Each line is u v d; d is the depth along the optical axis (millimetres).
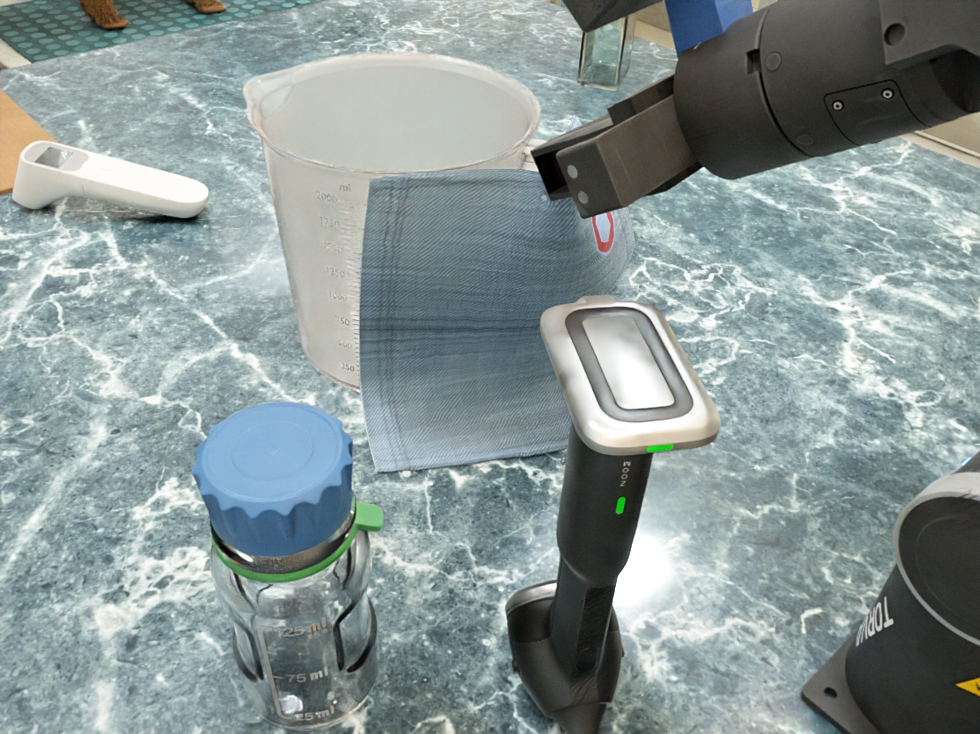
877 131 296
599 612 337
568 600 338
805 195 770
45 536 452
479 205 437
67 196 686
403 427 514
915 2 255
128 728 376
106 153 775
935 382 579
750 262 682
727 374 576
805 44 291
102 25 1301
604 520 299
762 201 759
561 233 436
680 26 332
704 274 667
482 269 458
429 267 459
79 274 632
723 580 449
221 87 895
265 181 749
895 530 325
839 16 282
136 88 884
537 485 494
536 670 369
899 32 261
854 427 542
